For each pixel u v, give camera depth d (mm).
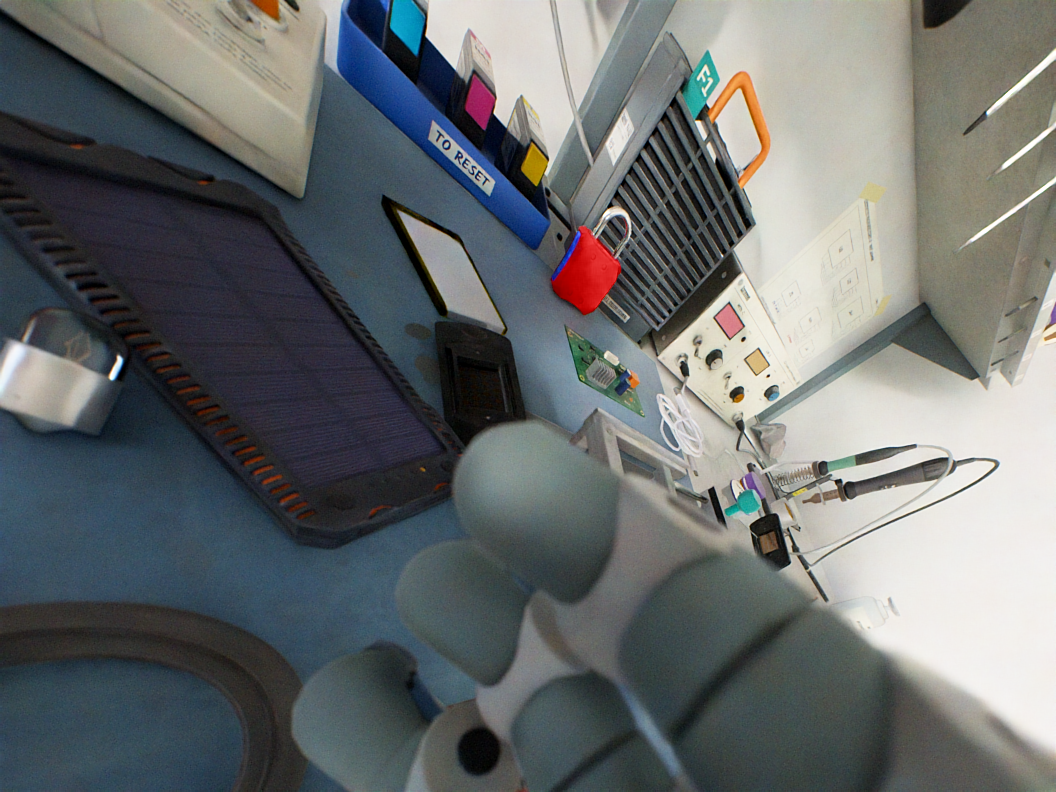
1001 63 305
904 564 730
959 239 486
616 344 384
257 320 115
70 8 107
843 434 850
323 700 60
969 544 661
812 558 761
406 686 70
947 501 692
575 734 51
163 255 103
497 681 63
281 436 107
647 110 266
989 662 622
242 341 109
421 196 229
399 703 65
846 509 824
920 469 582
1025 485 617
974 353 606
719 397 552
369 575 123
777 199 514
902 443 759
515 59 359
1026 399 630
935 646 678
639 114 274
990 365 560
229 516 102
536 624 60
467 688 132
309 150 162
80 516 83
